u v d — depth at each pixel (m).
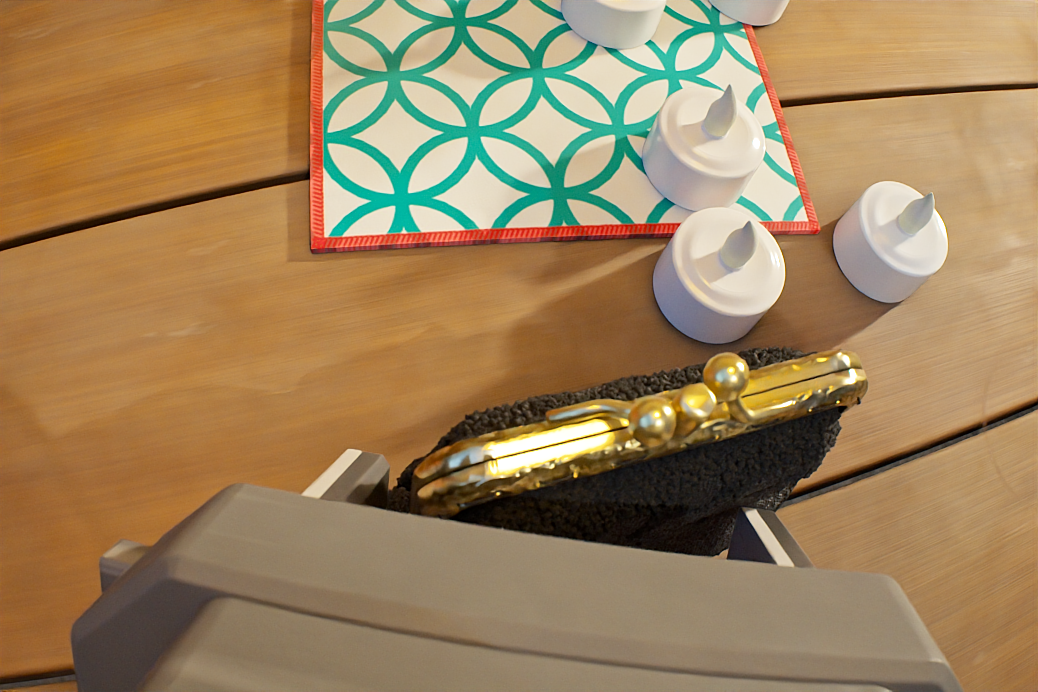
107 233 0.258
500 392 0.253
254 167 0.273
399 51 0.294
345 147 0.276
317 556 0.095
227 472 0.234
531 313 0.264
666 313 0.267
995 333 0.284
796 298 0.278
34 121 0.271
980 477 0.261
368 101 0.284
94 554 0.220
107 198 0.262
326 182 0.270
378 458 0.170
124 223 0.260
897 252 0.264
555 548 0.106
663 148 0.269
